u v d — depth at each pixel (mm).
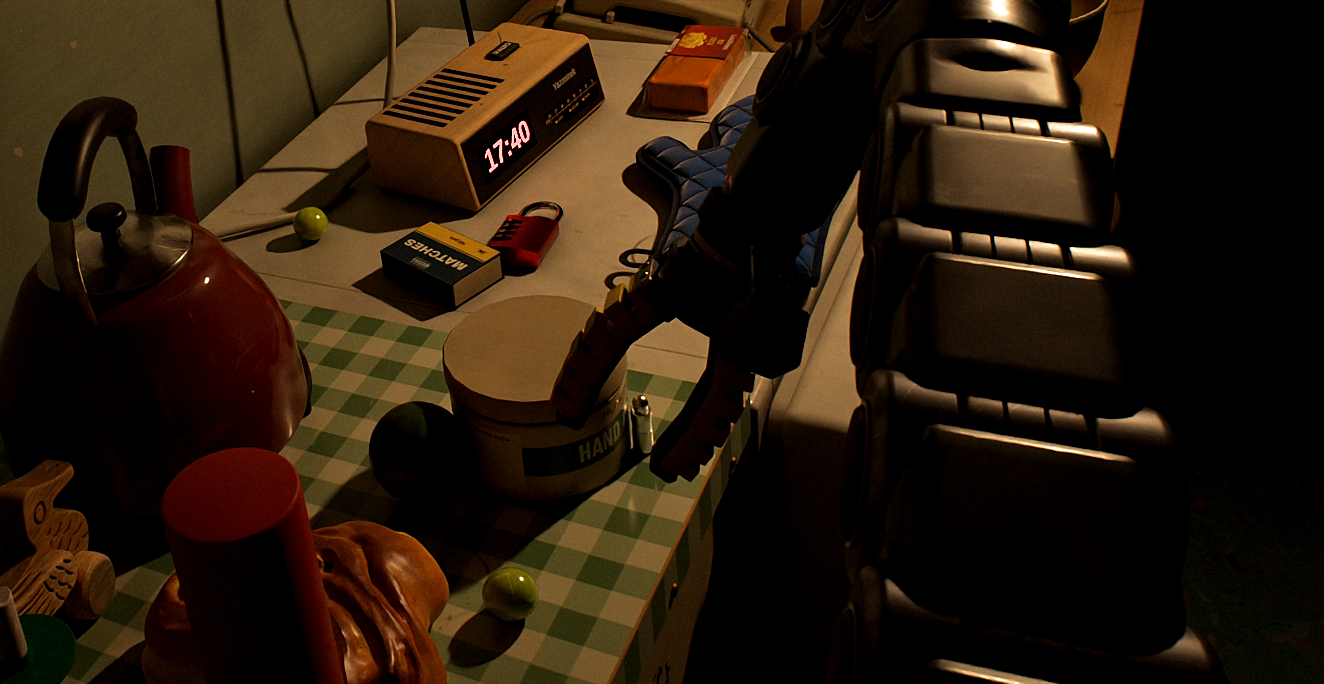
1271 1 2331
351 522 733
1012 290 335
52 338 783
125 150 859
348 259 1076
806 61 566
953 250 350
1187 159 2516
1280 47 2361
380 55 1429
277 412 815
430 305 1003
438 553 756
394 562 699
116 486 781
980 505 289
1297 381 1976
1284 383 1976
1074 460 295
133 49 1094
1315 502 1779
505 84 1151
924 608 274
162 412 771
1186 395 1987
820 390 859
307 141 1267
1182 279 2218
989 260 344
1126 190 2068
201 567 499
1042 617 272
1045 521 285
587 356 643
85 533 765
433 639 703
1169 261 2264
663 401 837
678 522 747
